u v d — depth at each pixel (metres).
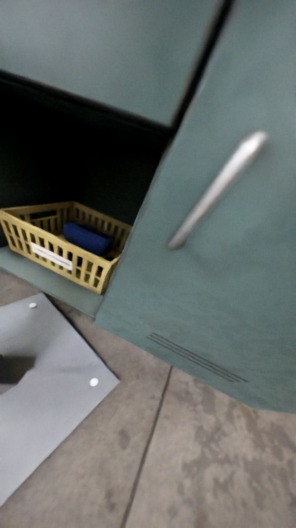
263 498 0.331
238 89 0.087
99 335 0.504
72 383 0.381
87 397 0.369
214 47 0.090
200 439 0.376
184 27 0.081
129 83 0.102
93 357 0.439
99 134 0.511
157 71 0.094
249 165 0.105
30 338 0.432
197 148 0.110
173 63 0.090
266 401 0.328
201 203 0.100
